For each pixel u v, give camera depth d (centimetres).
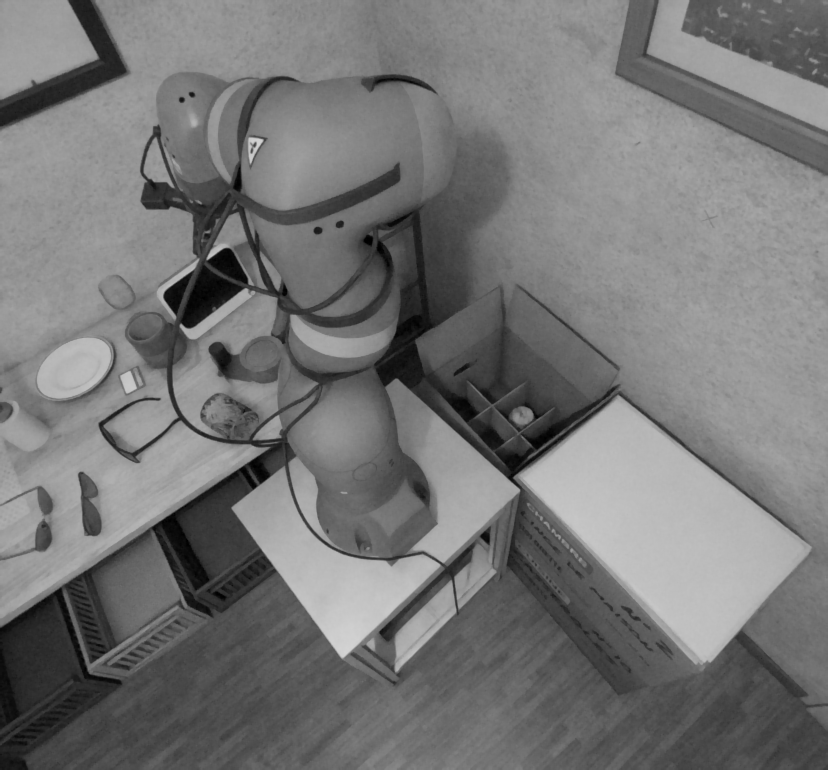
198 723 158.4
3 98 100.1
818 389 89.2
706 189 85.4
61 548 107.6
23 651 173.4
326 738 153.2
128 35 105.3
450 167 54.3
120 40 105.0
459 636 163.8
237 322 134.9
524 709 152.2
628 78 82.9
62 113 107.1
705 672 152.6
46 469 117.7
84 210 121.3
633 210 99.8
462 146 131.9
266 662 165.3
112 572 184.3
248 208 49.2
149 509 110.2
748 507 108.7
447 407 137.7
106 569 185.1
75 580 172.8
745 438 109.1
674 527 108.0
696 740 144.6
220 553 184.1
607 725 148.3
